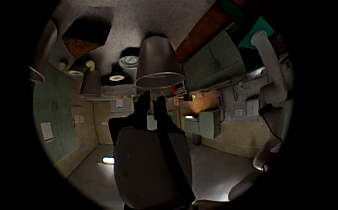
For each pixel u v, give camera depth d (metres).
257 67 0.395
